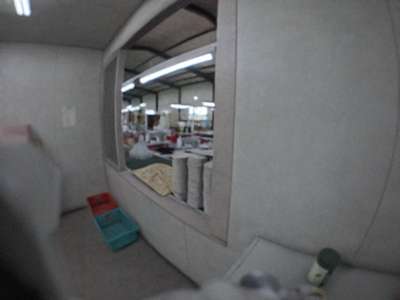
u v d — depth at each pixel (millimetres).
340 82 378
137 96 23133
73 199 1780
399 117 277
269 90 529
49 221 68
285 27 439
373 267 333
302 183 505
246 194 655
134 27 1117
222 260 819
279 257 510
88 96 1815
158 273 1159
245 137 620
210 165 977
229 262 786
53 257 54
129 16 1174
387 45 251
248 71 564
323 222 466
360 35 297
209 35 7347
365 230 367
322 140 446
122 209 1956
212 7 5077
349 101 372
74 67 1524
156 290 973
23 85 990
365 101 340
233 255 757
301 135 488
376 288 257
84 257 1088
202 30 6902
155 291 961
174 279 1121
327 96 413
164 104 20149
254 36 517
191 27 6644
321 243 472
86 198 1908
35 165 71
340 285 325
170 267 1255
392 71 264
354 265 384
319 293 291
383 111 309
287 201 547
